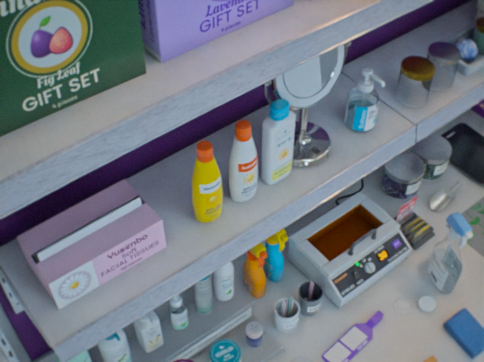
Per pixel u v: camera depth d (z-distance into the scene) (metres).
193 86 0.866
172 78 0.880
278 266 1.615
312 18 0.975
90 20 0.778
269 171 1.227
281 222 1.231
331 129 1.358
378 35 1.546
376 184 1.888
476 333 1.527
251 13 0.952
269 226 1.214
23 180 0.770
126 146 0.843
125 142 0.839
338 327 1.576
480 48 1.520
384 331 1.566
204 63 0.901
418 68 1.356
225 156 1.307
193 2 0.869
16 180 0.764
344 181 1.295
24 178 0.770
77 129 0.814
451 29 1.607
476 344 1.507
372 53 1.534
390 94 1.434
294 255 1.667
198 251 1.152
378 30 1.533
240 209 1.215
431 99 1.423
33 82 0.785
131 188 1.151
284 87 1.152
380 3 1.014
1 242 1.173
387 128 1.360
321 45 0.977
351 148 1.320
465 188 1.875
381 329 1.570
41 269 1.035
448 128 2.047
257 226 1.190
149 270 1.125
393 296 1.633
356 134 1.348
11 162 0.777
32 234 1.082
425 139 1.884
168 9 0.849
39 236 1.080
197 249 1.155
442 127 2.050
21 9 0.712
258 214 1.207
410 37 1.581
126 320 1.096
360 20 1.004
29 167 0.769
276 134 1.160
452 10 1.668
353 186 1.884
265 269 1.659
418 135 1.387
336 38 0.990
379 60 1.516
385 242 1.657
